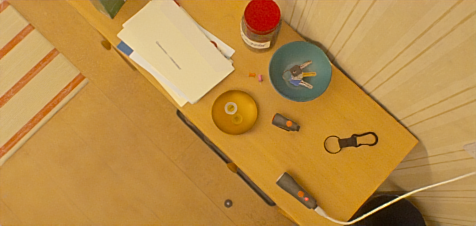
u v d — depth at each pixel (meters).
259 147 0.858
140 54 0.887
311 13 0.813
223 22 0.909
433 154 0.889
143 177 1.659
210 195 1.645
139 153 1.677
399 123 0.898
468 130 0.709
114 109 1.712
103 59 1.752
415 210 1.183
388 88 0.812
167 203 1.640
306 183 0.844
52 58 1.749
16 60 1.748
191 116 0.870
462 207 0.996
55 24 1.782
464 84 0.618
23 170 1.667
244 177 1.653
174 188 1.651
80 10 0.916
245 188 1.650
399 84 0.767
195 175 1.660
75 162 1.672
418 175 1.054
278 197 0.839
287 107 0.873
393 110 0.871
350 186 0.842
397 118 0.887
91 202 1.642
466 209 0.987
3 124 1.697
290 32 0.904
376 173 0.847
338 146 0.857
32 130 1.692
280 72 0.874
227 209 1.635
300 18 0.868
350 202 0.836
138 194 1.647
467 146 0.735
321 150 0.856
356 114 0.870
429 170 0.974
